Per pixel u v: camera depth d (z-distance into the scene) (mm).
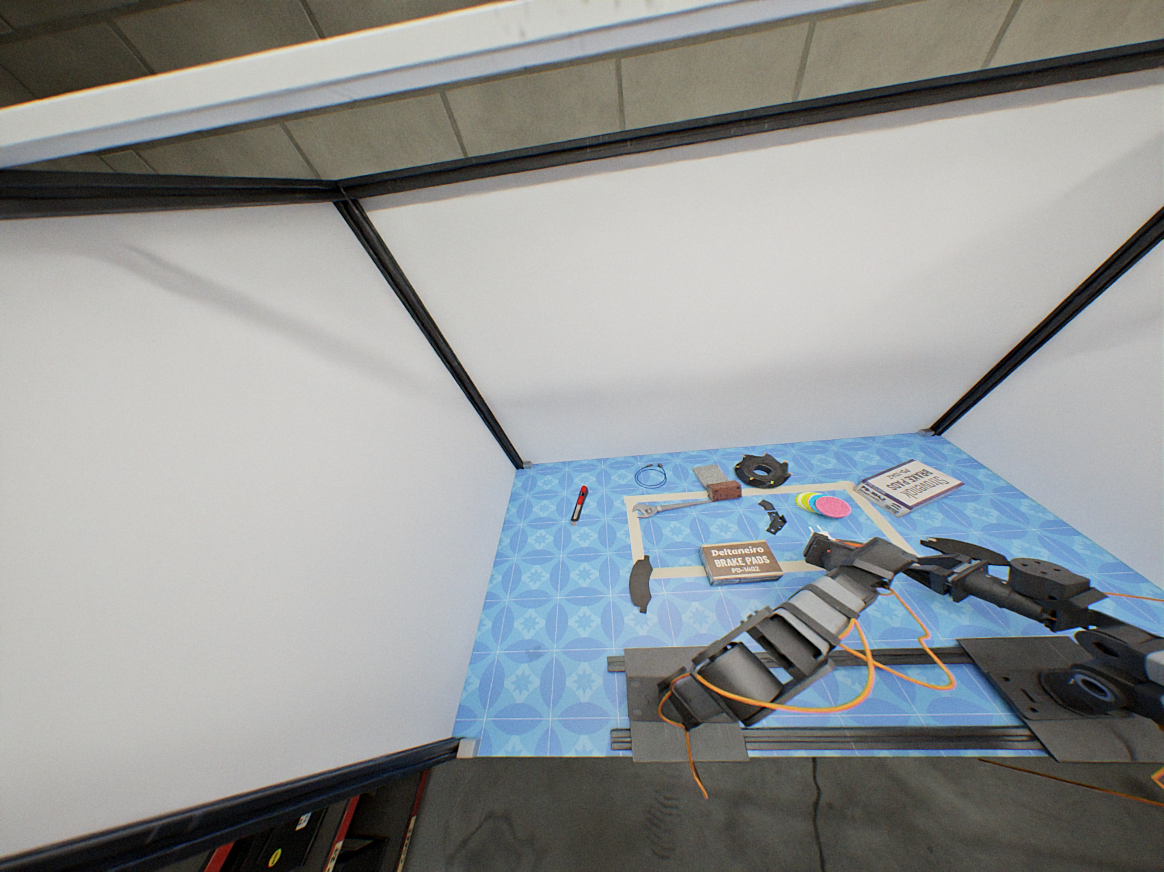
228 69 165
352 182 515
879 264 656
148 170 855
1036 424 830
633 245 620
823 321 759
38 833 212
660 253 633
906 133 499
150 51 696
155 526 284
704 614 740
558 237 607
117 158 834
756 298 711
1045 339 780
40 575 226
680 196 559
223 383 349
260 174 867
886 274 673
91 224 274
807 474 1026
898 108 458
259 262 406
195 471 316
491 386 908
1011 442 890
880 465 1018
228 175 867
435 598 641
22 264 238
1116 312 672
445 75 181
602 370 868
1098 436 725
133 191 286
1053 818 895
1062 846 859
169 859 244
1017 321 768
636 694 609
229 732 311
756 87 756
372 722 463
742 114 460
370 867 879
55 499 237
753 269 660
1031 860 848
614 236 607
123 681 254
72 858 206
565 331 769
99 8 652
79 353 258
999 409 906
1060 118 488
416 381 689
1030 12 677
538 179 537
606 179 538
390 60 164
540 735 610
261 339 394
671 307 724
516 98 762
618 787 1042
